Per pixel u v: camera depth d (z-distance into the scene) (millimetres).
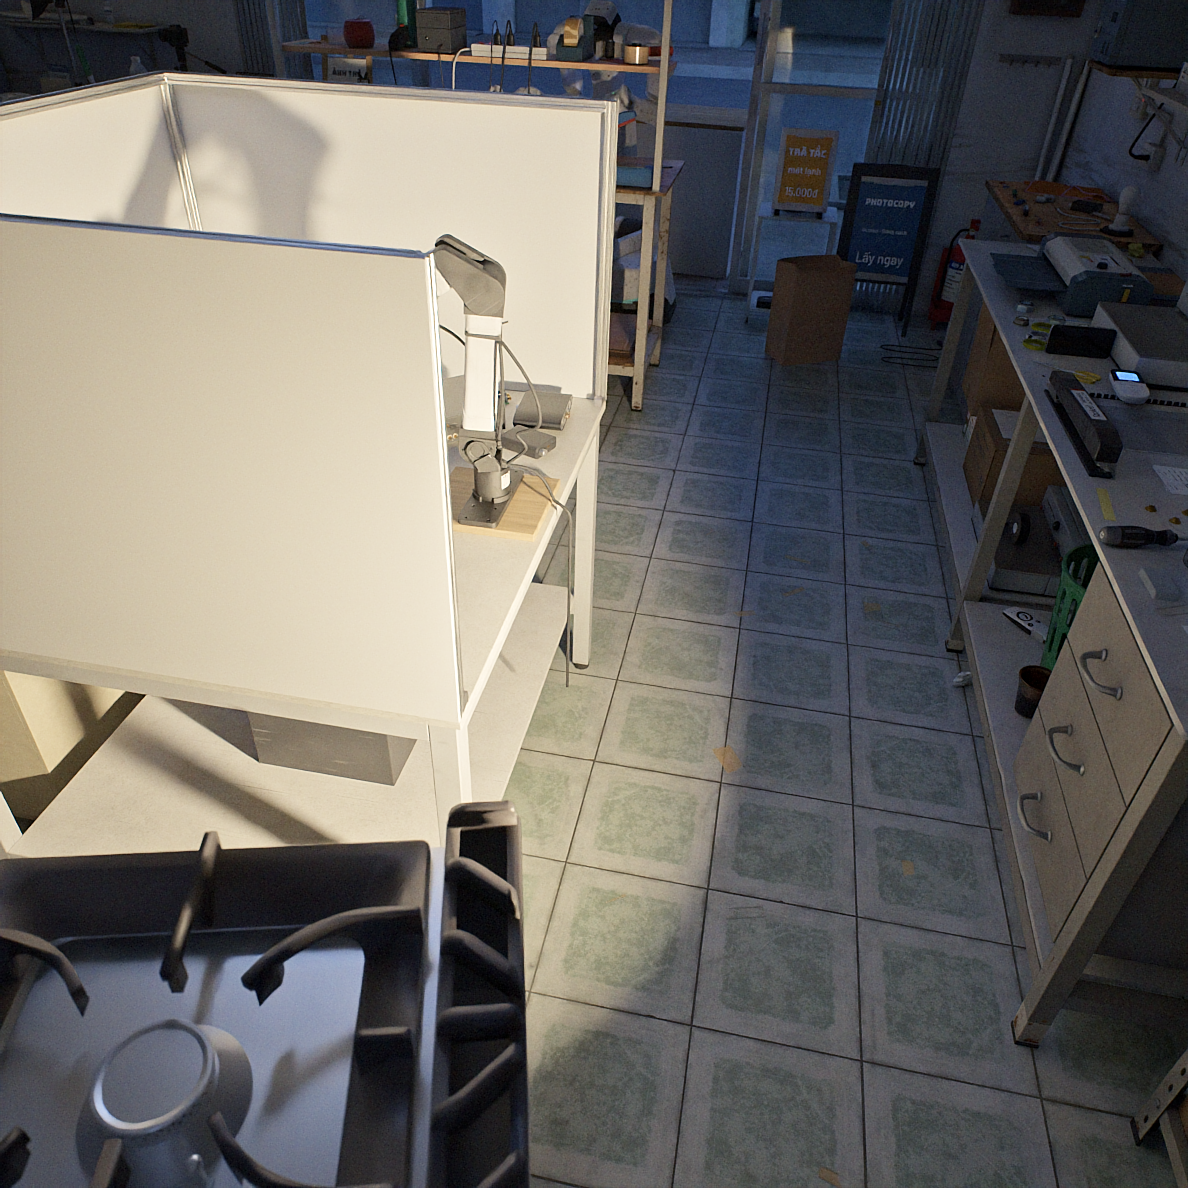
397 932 763
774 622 2652
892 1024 1678
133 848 1658
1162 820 1297
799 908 1873
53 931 791
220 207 1973
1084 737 1540
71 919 795
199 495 1076
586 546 2227
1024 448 2195
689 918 1846
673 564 2879
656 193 3262
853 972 1760
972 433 3011
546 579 2791
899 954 1795
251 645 1201
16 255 943
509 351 1457
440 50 3179
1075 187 3613
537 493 1677
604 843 1991
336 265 883
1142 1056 1644
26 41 4967
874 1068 1612
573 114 1737
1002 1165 1490
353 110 1809
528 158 1797
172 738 1883
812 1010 1695
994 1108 1563
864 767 2198
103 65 4958
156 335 965
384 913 751
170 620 1204
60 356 1003
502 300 1406
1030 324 2396
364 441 990
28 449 1086
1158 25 2711
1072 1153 1508
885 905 1885
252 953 806
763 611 2693
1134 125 3442
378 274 880
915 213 4338
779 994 1719
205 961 799
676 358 4274
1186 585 1430
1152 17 2703
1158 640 1314
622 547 2949
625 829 2023
